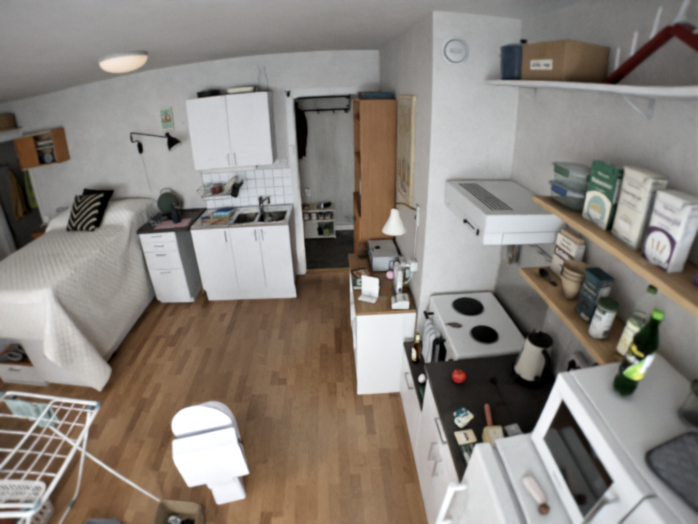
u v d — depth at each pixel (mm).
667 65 796
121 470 1984
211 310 3753
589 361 1257
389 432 2341
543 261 1627
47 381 2621
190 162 3767
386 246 2937
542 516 693
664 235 735
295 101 4828
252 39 2281
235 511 1813
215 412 1655
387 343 2458
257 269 3715
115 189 3845
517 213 1397
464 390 1511
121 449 2138
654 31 762
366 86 3489
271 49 2942
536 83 1167
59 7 912
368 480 2014
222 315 3667
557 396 786
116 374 2827
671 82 791
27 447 2034
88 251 2749
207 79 3386
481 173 1916
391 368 2565
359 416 2481
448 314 2007
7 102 3256
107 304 2904
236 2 1260
